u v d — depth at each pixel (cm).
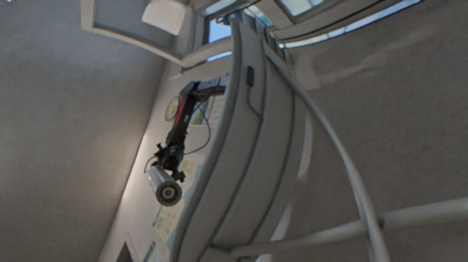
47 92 177.4
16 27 128.7
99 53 151.4
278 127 25.2
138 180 190.6
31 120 194.0
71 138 204.7
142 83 167.4
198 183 36.7
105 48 147.5
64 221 259.4
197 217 39.5
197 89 51.4
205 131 88.2
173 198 47.0
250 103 23.2
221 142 31.2
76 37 140.6
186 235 42.0
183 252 44.5
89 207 248.2
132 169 217.9
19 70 162.3
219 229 39.5
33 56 153.6
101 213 251.9
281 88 18.0
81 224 261.0
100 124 195.4
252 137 28.6
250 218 38.7
